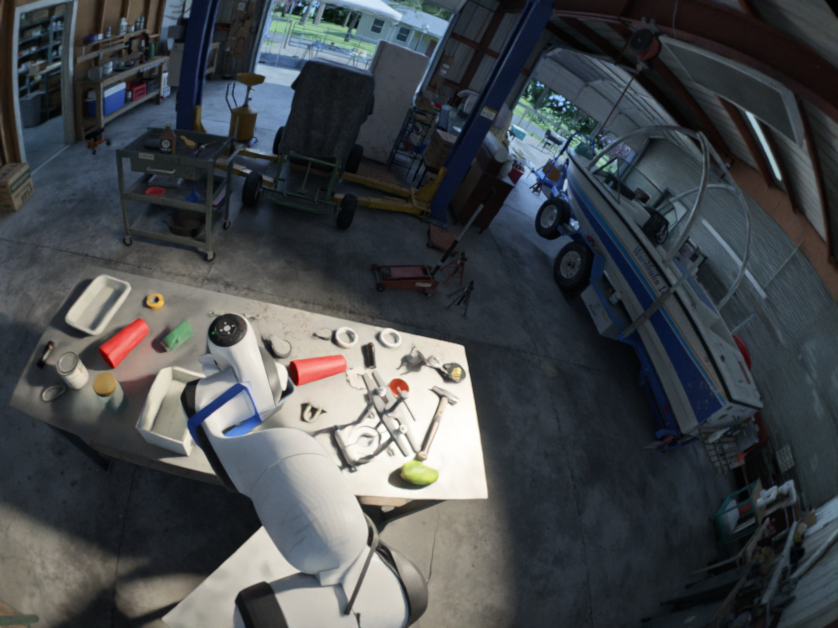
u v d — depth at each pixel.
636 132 3.028
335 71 2.603
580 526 2.000
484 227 4.050
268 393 0.544
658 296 2.667
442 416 1.235
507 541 1.801
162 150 1.714
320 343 1.259
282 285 2.510
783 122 0.664
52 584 0.795
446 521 1.793
